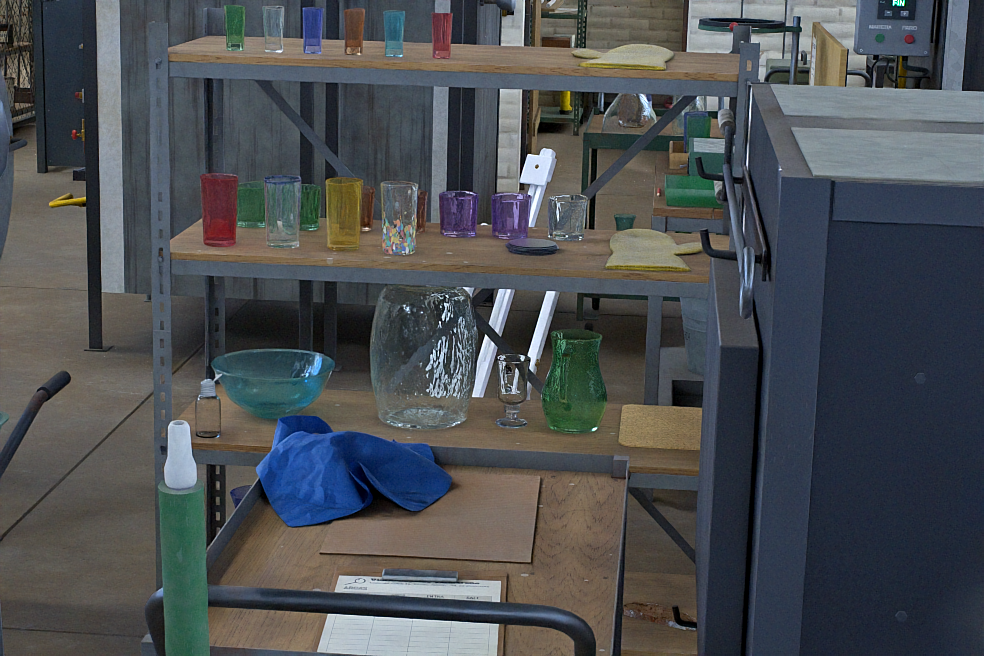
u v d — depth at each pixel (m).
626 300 8.132
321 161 6.794
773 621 2.034
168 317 3.912
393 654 2.285
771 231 2.125
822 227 1.936
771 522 2.010
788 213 1.936
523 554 2.641
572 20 14.380
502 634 2.356
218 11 4.243
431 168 6.762
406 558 2.622
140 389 6.512
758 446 2.180
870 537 2.008
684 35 10.725
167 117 3.819
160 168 3.844
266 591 2.125
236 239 4.036
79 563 4.851
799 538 2.011
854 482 1.997
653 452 3.986
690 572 4.905
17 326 7.369
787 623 2.033
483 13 7.016
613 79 3.720
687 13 10.696
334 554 2.626
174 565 1.353
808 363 1.968
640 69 3.726
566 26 14.399
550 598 2.489
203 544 1.359
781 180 1.929
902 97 2.719
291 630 2.359
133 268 6.950
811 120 2.435
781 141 2.221
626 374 6.891
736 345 2.172
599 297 7.145
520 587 2.525
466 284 3.840
